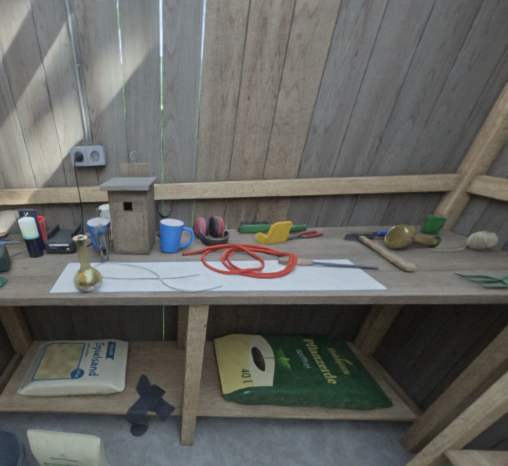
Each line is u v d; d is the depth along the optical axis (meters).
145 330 1.647
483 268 0.823
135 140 1.070
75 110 1.024
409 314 1.344
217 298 0.760
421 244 0.992
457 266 0.840
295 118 1.001
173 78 0.954
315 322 1.543
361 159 1.066
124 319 1.606
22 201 1.199
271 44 0.890
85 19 0.880
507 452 0.805
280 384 1.198
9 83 0.991
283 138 1.039
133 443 1.299
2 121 1.057
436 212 1.150
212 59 0.919
